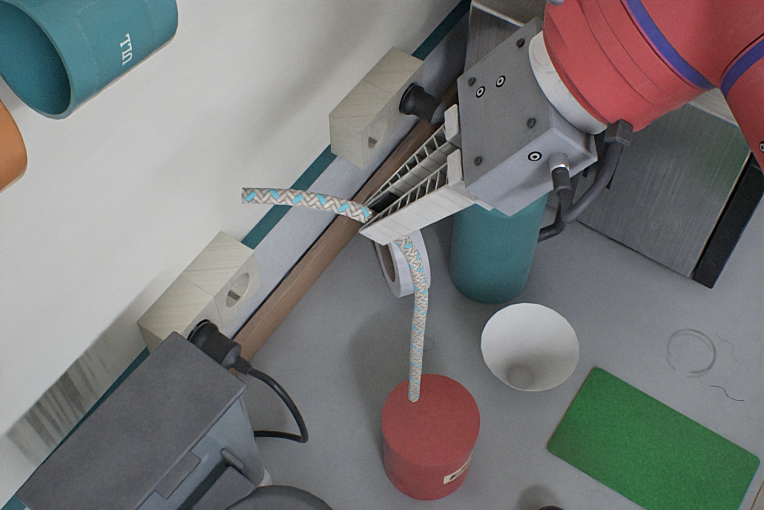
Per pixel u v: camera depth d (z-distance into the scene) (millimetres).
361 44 1025
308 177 1071
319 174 1093
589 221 1211
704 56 470
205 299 908
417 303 757
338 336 1149
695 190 1056
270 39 858
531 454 1062
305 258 1153
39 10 498
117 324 867
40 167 672
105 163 736
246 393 1108
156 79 741
